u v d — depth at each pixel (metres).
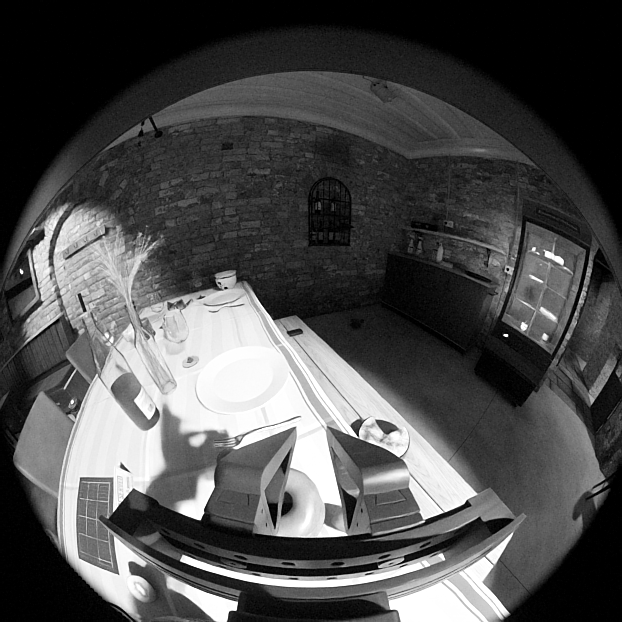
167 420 0.367
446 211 1.743
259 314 0.843
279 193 1.527
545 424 0.864
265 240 1.760
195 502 0.229
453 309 1.788
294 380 0.506
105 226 0.816
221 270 1.708
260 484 0.055
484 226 1.382
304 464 0.319
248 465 0.062
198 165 0.992
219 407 0.399
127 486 0.192
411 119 0.837
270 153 1.220
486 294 1.360
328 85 0.516
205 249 1.514
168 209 1.101
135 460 0.258
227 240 1.582
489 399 1.276
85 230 0.656
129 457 0.258
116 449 0.260
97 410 0.329
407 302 2.382
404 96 0.492
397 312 2.686
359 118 1.039
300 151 1.315
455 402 1.304
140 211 0.943
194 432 0.354
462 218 1.590
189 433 0.350
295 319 1.481
